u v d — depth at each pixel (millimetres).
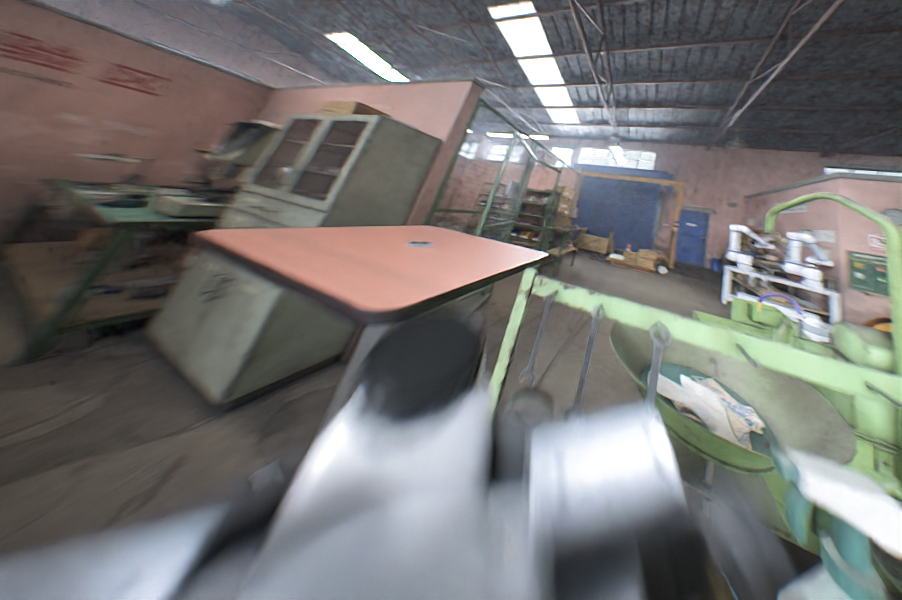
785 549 783
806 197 1224
